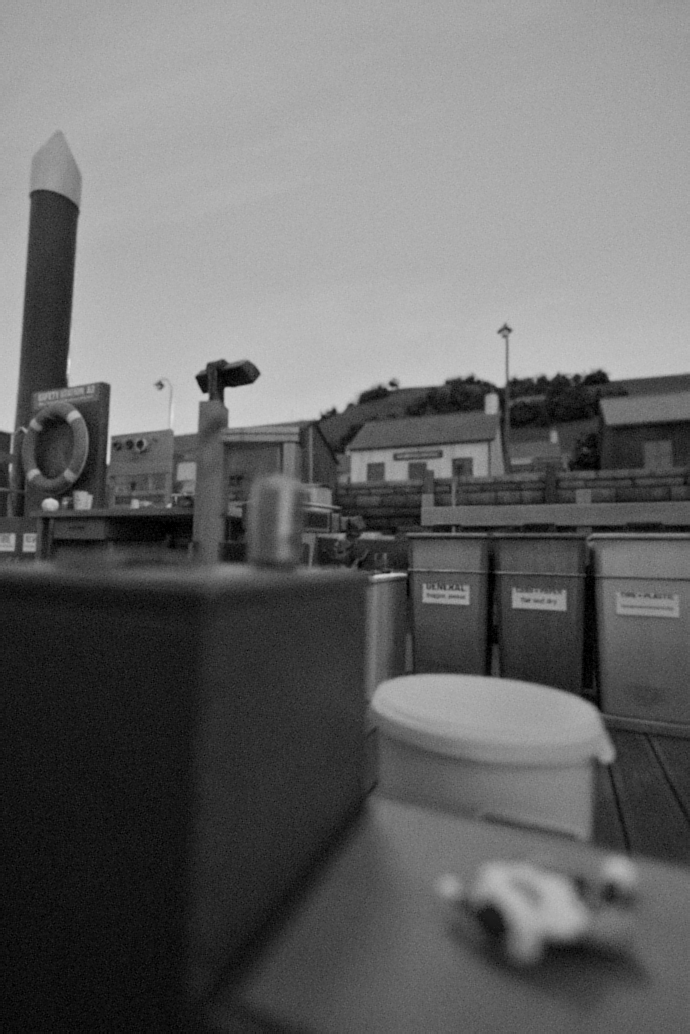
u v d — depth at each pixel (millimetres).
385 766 816
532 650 1982
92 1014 383
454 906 454
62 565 531
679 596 1789
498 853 537
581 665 1922
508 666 2016
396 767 781
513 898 405
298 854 491
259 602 431
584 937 393
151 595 389
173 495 2475
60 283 4499
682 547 1791
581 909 399
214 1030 339
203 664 365
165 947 360
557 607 1947
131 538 2975
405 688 1005
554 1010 351
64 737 417
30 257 4446
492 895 417
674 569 1799
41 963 409
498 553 2052
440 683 1043
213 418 533
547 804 693
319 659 538
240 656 404
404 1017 344
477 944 410
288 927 430
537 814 689
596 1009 353
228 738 389
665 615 1800
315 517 2020
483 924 399
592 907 419
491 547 2214
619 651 1859
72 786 409
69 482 3566
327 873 504
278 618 460
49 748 423
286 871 469
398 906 453
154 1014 359
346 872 500
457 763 708
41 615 439
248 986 366
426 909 449
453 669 2105
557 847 551
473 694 1039
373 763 1481
